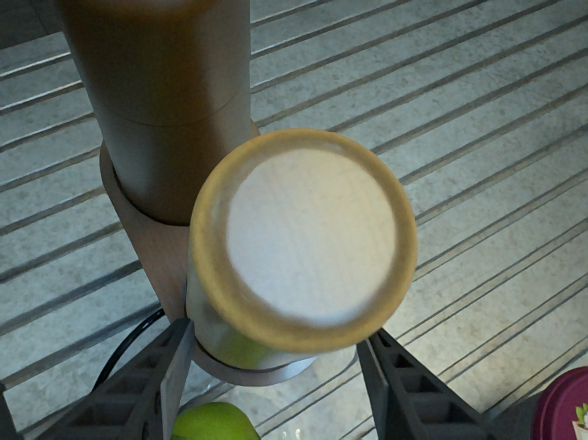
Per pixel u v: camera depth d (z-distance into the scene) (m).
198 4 0.113
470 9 0.674
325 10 0.646
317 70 0.597
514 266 0.515
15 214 0.477
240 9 0.130
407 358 0.122
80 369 0.419
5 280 0.459
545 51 0.650
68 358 0.422
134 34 0.115
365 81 0.610
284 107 0.567
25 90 0.544
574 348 0.481
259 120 0.556
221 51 0.134
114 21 0.112
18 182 0.500
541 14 0.683
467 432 0.092
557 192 0.563
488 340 0.464
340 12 0.647
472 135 0.574
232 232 0.099
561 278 0.500
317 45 0.616
